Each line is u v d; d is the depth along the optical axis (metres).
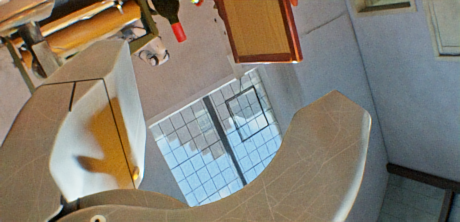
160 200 0.105
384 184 6.890
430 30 4.735
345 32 5.907
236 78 5.032
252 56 1.071
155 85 4.522
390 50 5.550
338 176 0.101
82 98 0.115
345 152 0.109
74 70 0.126
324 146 0.109
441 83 5.054
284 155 0.103
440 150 5.651
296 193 0.095
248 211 0.090
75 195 0.115
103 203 0.103
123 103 0.143
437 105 5.298
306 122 0.116
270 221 0.089
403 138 6.233
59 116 0.107
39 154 0.097
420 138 5.900
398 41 5.338
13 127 0.103
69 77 0.123
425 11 4.655
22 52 1.488
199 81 4.797
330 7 5.692
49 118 0.107
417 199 6.329
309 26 5.538
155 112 4.567
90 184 0.130
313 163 0.103
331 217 0.091
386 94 6.076
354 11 5.741
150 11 1.825
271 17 0.946
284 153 0.104
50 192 0.090
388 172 6.846
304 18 5.475
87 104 0.118
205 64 4.806
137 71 4.392
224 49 4.909
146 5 1.700
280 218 0.089
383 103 6.237
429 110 5.471
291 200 0.093
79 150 0.118
